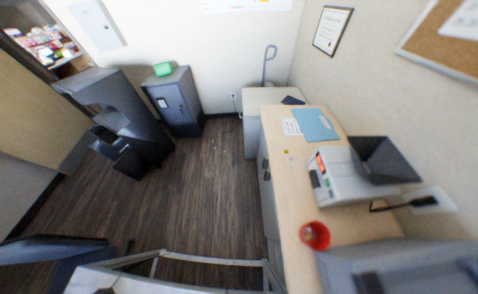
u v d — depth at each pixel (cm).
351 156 42.3
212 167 157.0
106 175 153.0
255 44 122.0
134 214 123.9
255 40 118.8
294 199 51.0
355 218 44.5
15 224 105.2
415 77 35.0
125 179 149.1
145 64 129.8
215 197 135.4
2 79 96.5
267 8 96.6
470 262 19.6
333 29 67.5
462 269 20.5
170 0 88.6
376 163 40.1
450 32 25.6
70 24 91.2
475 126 24.0
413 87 36.0
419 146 35.7
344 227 43.0
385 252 24.0
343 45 63.7
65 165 145.0
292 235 43.1
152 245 107.1
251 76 152.8
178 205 130.4
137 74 138.0
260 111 84.2
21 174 113.1
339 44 66.4
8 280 84.9
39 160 120.0
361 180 39.0
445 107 29.0
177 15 97.5
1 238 95.6
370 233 40.8
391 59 41.4
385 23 41.1
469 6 22.1
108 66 125.8
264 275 83.9
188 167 157.9
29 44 326.2
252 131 120.2
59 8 81.9
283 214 47.8
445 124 29.3
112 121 107.4
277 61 137.1
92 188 141.8
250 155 155.8
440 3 26.3
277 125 76.2
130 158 116.3
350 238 40.6
